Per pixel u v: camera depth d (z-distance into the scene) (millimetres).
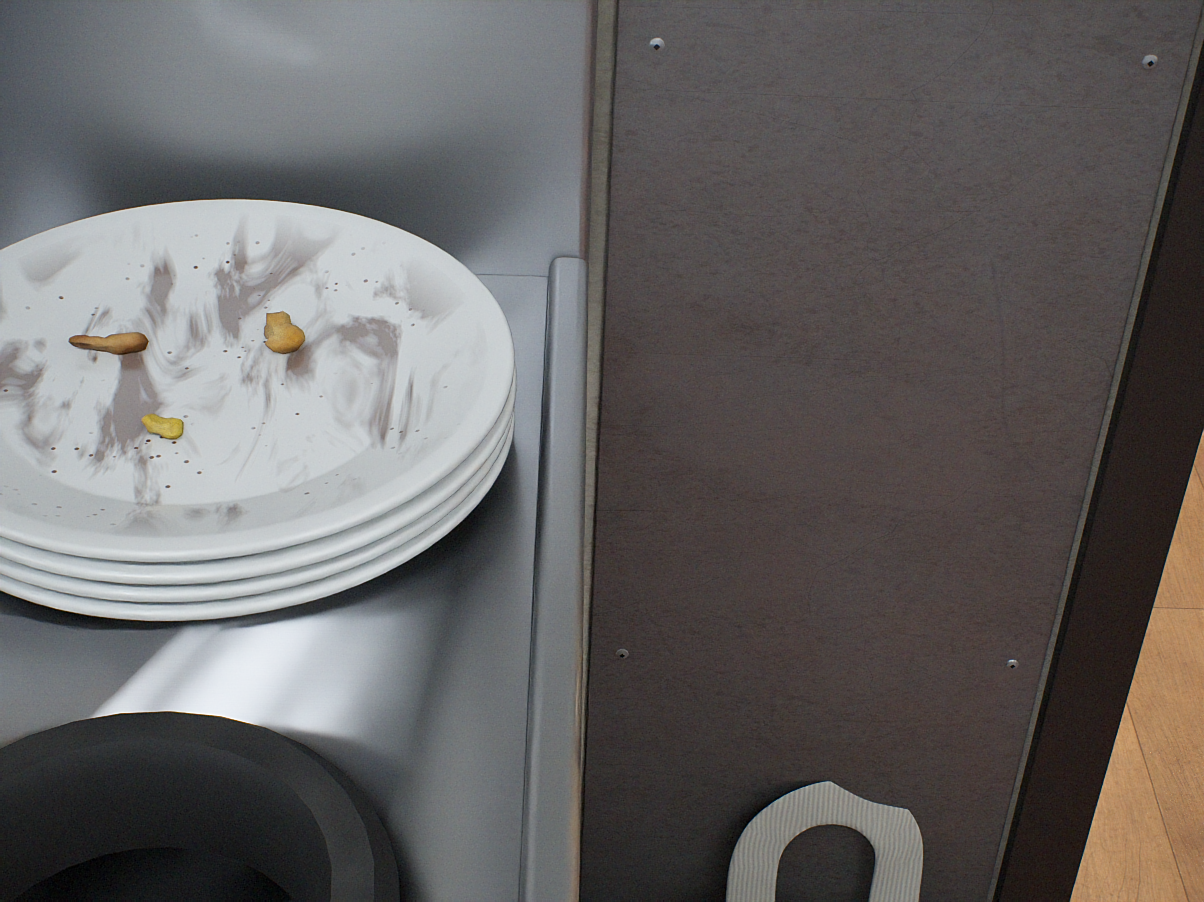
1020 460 1081
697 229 990
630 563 1129
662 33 923
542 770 667
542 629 727
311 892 646
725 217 985
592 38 883
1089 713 1191
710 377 1047
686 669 1181
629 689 1192
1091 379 1047
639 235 992
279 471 760
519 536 792
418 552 751
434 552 782
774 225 988
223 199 907
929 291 1012
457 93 898
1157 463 1071
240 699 710
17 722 696
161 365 817
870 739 1218
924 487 1093
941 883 1303
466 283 856
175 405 794
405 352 831
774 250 997
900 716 1206
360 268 876
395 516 734
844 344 1033
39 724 696
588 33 880
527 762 675
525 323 923
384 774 682
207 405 795
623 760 1231
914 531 1113
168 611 714
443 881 643
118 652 728
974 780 1241
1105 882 1813
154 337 834
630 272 1006
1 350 819
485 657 733
